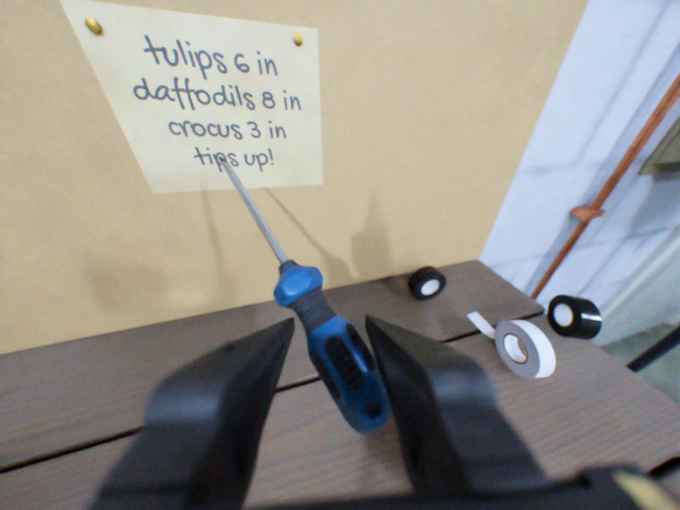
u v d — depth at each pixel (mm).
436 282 310
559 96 290
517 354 233
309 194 249
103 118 171
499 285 346
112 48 153
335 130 220
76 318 254
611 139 358
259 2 160
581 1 218
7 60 144
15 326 240
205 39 162
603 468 50
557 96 289
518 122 272
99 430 193
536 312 300
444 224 332
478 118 255
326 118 212
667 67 311
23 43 142
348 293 334
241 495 72
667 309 1094
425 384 67
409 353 78
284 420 197
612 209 470
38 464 174
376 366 122
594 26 253
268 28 168
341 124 219
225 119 191
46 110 160
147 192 205
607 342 1141
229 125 194
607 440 183
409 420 86
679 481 162
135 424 196
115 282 243
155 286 259
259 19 165
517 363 223
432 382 63
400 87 215
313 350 117
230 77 177
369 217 288
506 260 466
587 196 422
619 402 206
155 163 194
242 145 205
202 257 255
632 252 617
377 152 244
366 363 115
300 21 171
